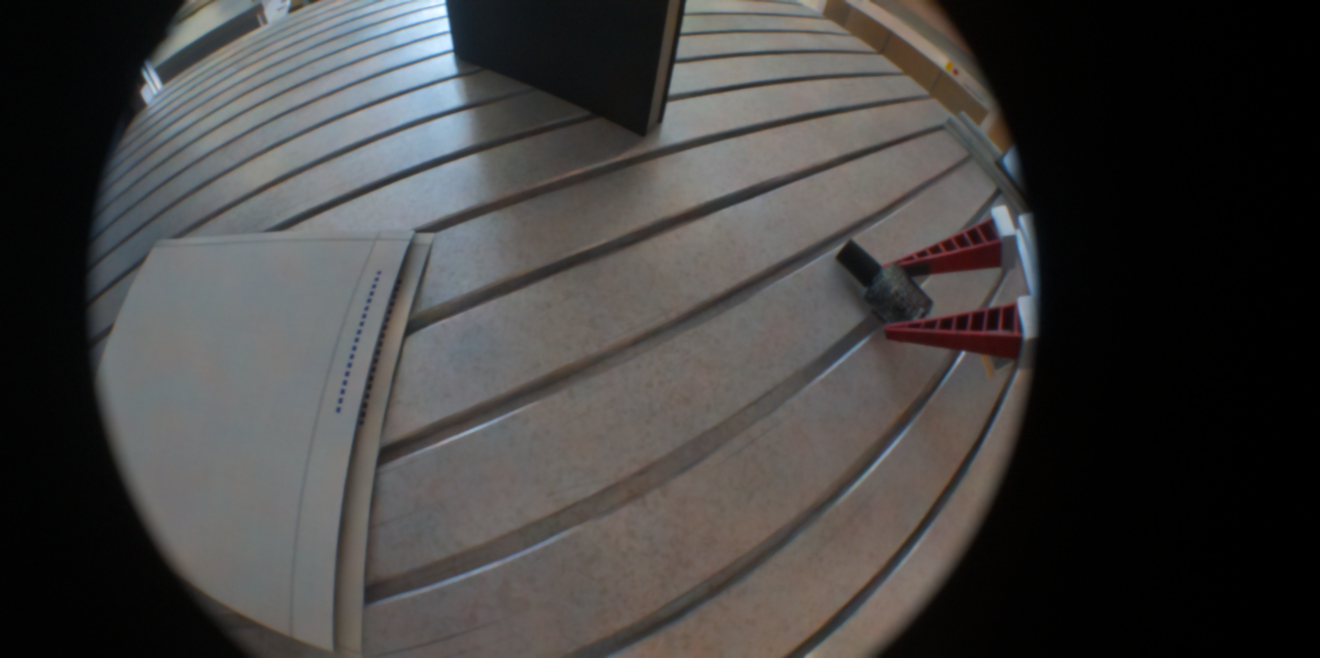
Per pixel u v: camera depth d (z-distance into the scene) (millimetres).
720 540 143
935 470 147
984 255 146
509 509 152
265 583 118
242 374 169
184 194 259
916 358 183
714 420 171
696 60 351
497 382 180
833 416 169
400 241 214
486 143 269
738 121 288
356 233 217
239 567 120
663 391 178
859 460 167
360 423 166
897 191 258
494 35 286
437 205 236
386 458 172
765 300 203
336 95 316
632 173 251
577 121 288
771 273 222
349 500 147
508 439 167
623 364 185
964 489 138
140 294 193
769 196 244
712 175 252
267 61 390
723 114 292
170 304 189
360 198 241
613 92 258
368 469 155
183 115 348
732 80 325
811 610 121
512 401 188
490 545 153
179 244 218
